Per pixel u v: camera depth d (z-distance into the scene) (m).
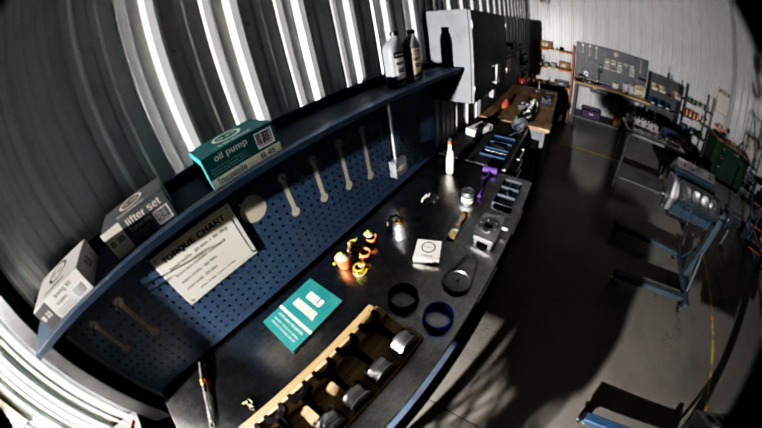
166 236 0.472
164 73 0.510
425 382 1.224
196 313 0.770
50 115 0.270
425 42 1.399
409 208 1.410
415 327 0.865
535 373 1.214
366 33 1.033
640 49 2.355
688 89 1.689
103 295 0.472
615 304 1.343
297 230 1.059
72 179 0.380
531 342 1.398
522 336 1.455
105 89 0.395
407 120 1.419
